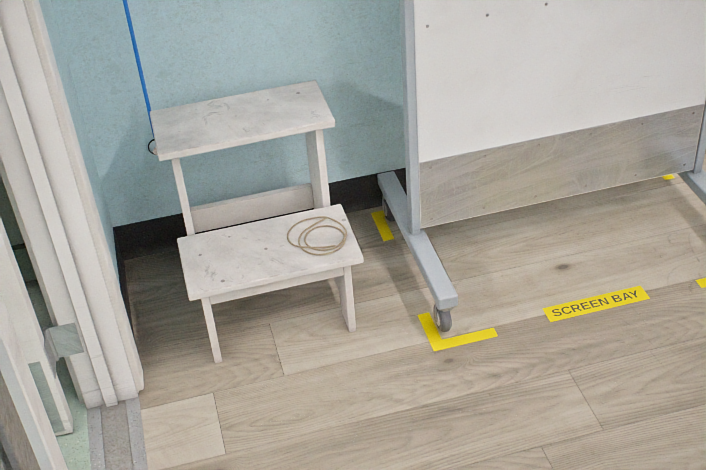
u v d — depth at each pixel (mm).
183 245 2370
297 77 2539
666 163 2591
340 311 2524
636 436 2162
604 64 2355
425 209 2481
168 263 2714
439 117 2328
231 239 2375
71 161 1948
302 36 2474
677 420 2188
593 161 2524
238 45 2445
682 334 2384
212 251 2345
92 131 2486
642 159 2562
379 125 2688
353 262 2298
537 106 2379
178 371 2402
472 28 2207
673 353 2339
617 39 2322
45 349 2113
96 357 2229
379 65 2578
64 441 2258
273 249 2336
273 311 2540
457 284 2572
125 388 2320
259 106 2349
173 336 2495
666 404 2224
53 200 1962
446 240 2710
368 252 2693
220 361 2414
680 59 2402
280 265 2290
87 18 2310
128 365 2280
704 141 2571
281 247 2340
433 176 2425
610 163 2543
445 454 2159
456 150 2397
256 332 2486
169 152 2227
